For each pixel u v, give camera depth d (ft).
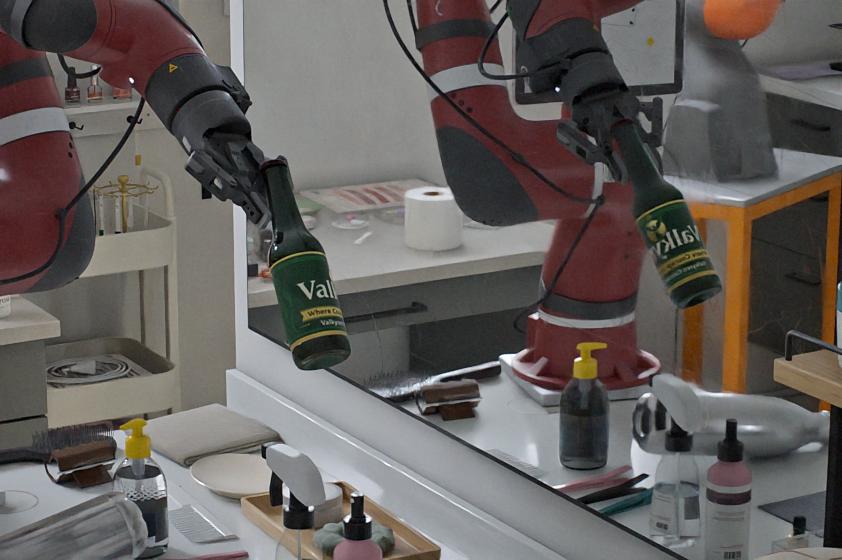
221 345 16.533
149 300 15.730
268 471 9.918
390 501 9.516
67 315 15.892
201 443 10.150
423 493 9.273
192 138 8.428
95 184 15.792
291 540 9.047
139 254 14.927
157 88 8.550
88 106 15.344
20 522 9.387
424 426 9.309
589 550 8.393
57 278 9.343
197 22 15.914
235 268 10.615
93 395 14.974
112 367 15.460
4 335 13.323
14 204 9.200
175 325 15.420
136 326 16.170
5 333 13.324
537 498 8.652
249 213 8.256
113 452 9.926
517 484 8.760
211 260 16.352
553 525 8.580
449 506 9.109
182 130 8.470
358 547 7.989
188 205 16.173
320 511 9.300
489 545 8.885
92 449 9.877
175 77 8.523
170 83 8.521
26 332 13.388
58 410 14.873
